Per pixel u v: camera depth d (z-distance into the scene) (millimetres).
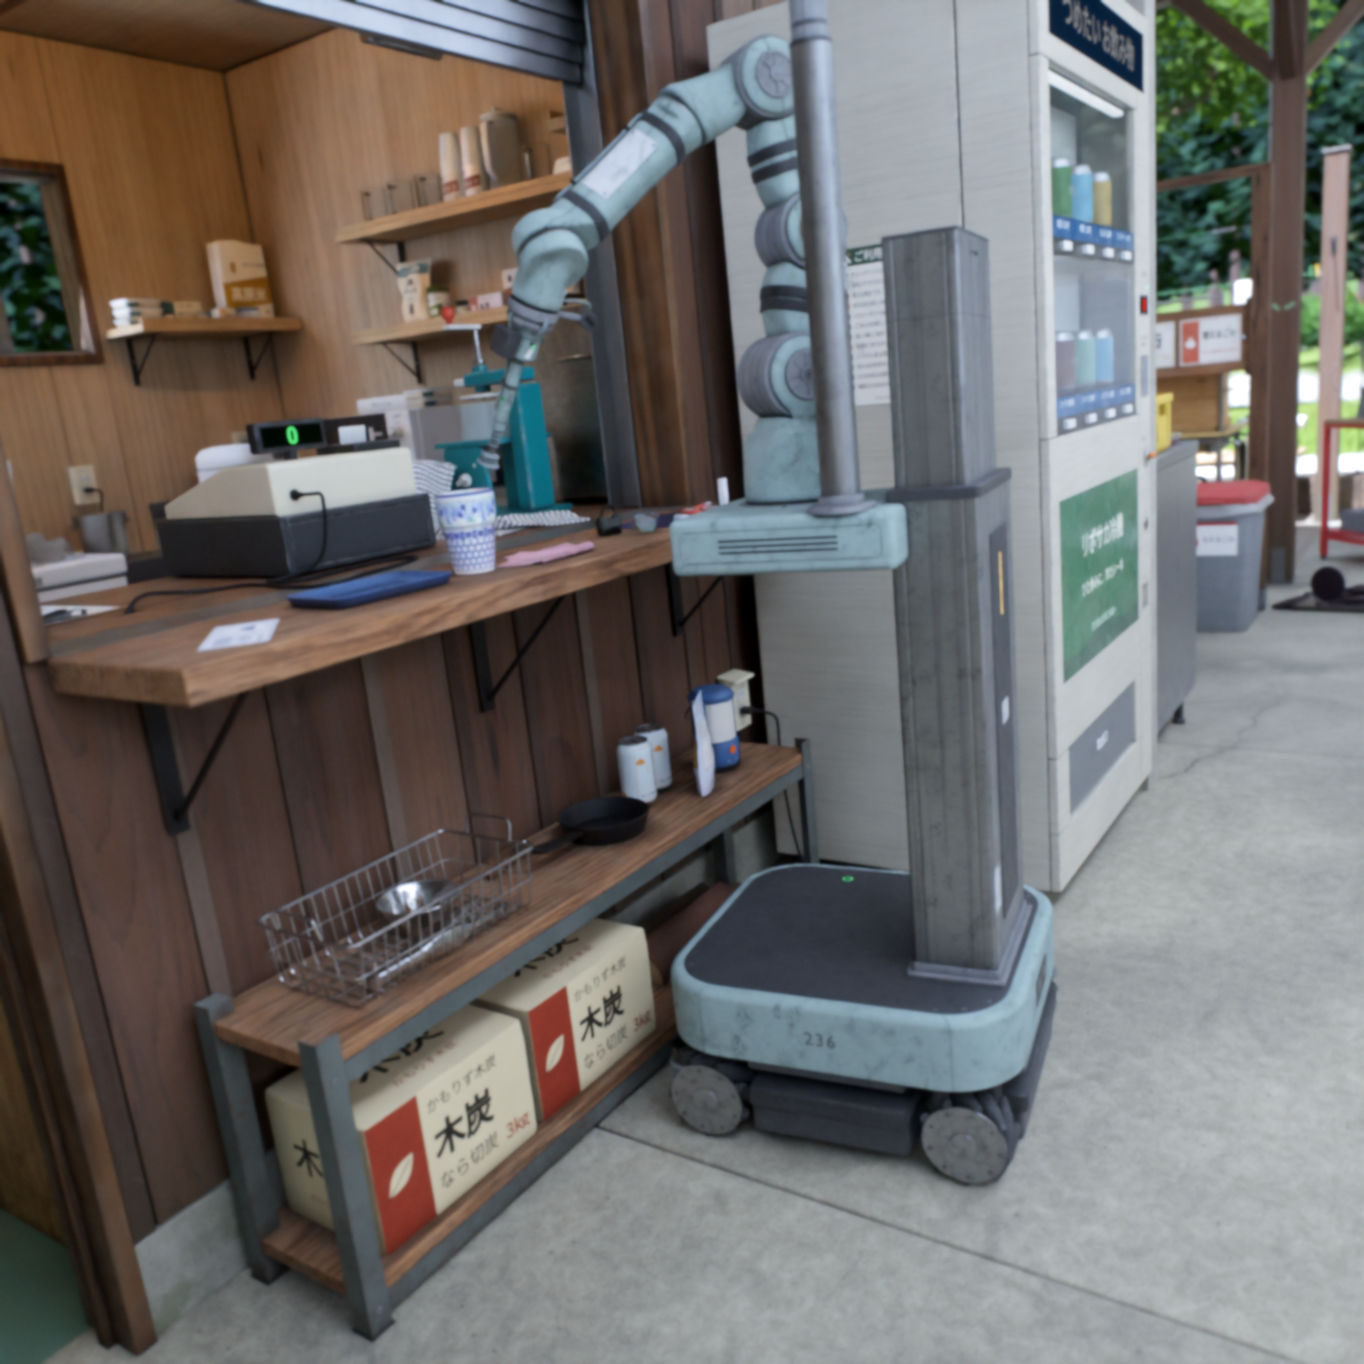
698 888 2434
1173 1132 1718
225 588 1828
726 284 2538
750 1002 1702
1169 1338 1361
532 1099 1744
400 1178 1534
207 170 4104
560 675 2141
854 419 1499
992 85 2039
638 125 1533
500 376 2468
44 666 1363
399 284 3818
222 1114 1545
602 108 2306
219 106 4130
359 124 3849
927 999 1644
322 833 1710
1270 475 5366
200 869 1540
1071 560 2294
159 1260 1520
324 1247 1555
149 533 3994
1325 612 4807
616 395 2515
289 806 1652
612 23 2247
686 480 2421
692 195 2403
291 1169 1605
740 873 2707
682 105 1523
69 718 1391
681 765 2359
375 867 1797
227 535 1950
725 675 2586
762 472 1670
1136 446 2684
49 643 1352
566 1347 1438
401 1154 1533
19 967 1387
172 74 3978
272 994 1563
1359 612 4735
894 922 1886
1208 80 17237
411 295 3787
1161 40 16888
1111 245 2440
